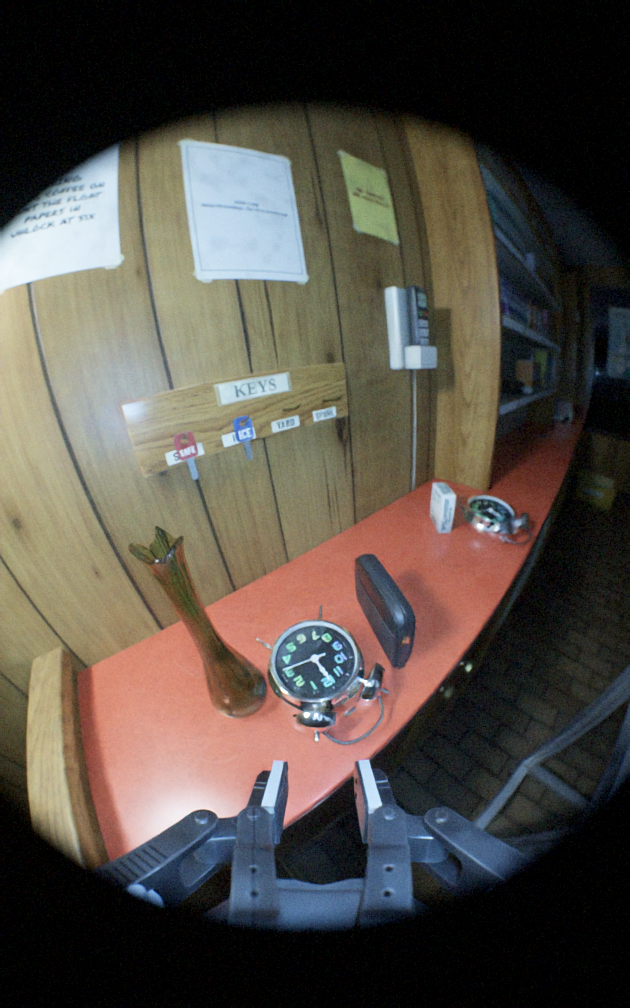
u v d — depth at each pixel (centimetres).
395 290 43.6
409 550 50.9
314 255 35.2
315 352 42.1
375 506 65.2
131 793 18.8
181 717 27.7
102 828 14.6
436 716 70.4
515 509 57.3
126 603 36.2
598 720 35.0
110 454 29.5
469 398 60.3
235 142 19.9
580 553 149.9
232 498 42.0
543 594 130.8
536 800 50.6
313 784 20.5
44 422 23.4
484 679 99.9
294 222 30.8
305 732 23.5
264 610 42.7
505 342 87.7
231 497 41.9
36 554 26.5
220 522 42.1
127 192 17.5
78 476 27.8
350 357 46.6
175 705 29.1
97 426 27.5
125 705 28.7
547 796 50.0
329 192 31.2
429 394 65.2
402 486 69.9
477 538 50.6
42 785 13.7
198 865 5.2
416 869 44.0
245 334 34.5
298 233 32.0
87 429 26.9
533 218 56.3
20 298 16.5
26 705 27.9
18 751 26.8
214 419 34.6
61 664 28.0
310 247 34.3
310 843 57.4
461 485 71.8
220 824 6.6
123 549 33.9
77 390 24.7
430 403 66.7
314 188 29.7
